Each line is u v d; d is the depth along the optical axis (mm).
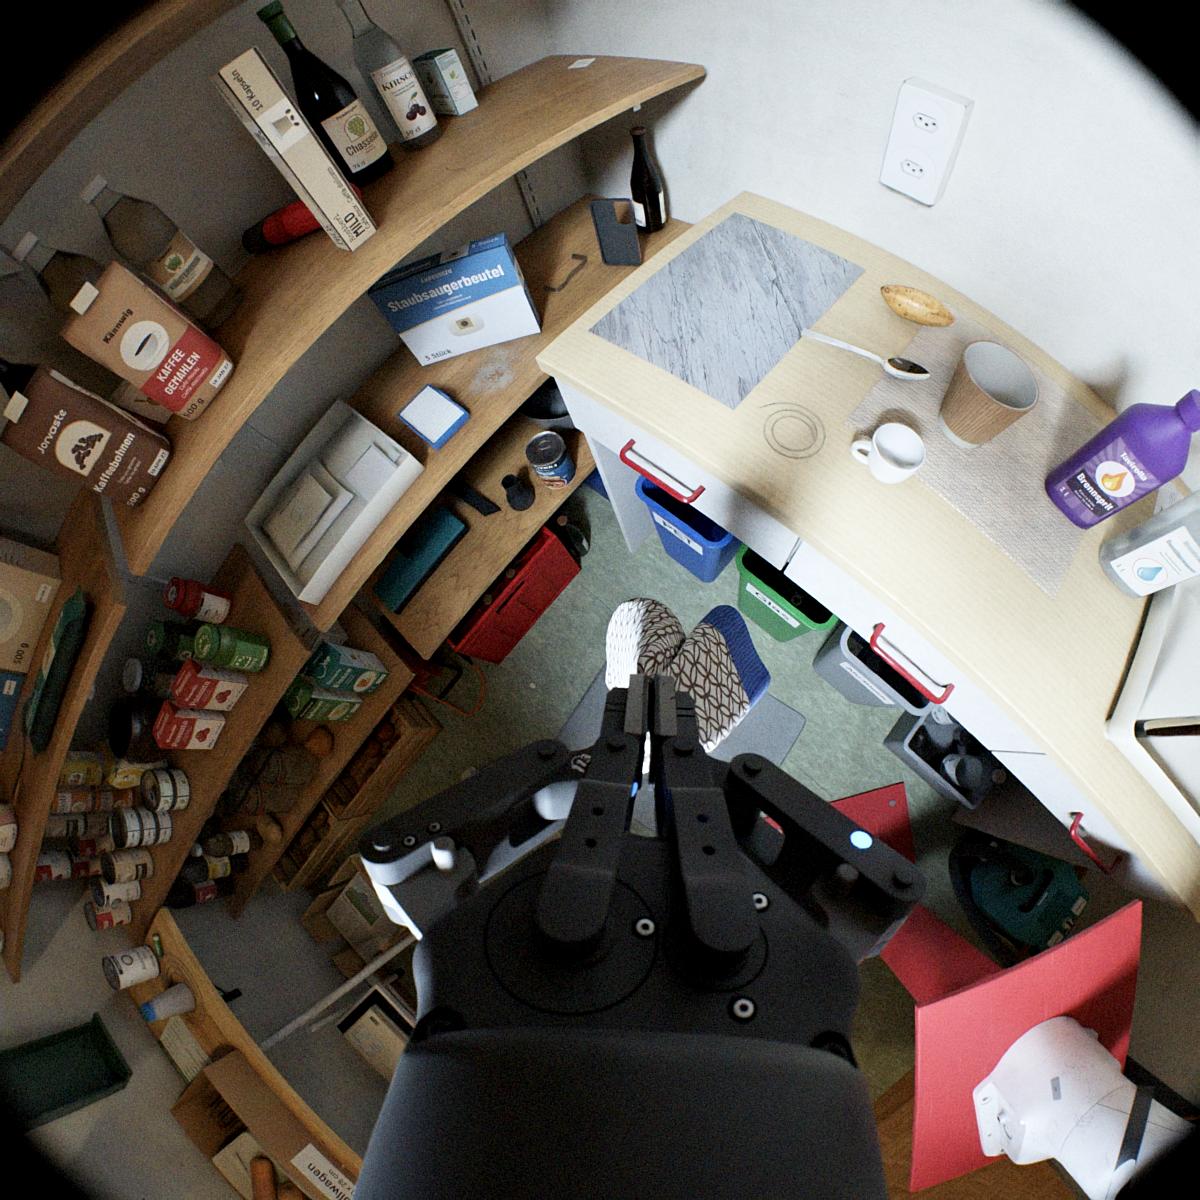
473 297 667
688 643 216
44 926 521
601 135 695
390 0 296
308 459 799
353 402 823
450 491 1144
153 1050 534
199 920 946
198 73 227
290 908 1272
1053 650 423
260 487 803
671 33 405
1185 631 361
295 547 754
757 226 614
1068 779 430
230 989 847
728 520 678
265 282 454
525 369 756
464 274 618
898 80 306
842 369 539
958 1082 311
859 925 81
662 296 608
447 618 1074
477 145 439
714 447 546
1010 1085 268
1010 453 471
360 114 368
